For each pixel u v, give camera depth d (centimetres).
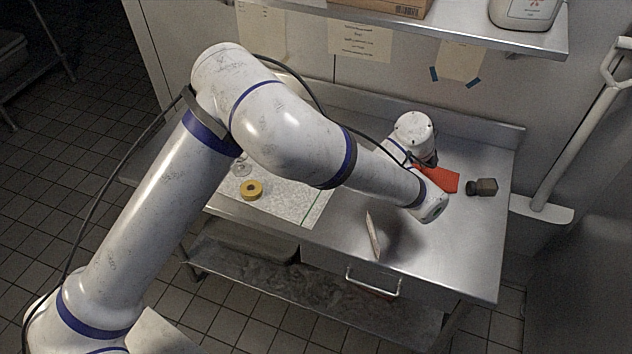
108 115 299.5
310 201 134.1
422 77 143.3
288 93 60.2
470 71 134.3
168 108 71.0
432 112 149.1
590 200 153.3
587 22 111.2
